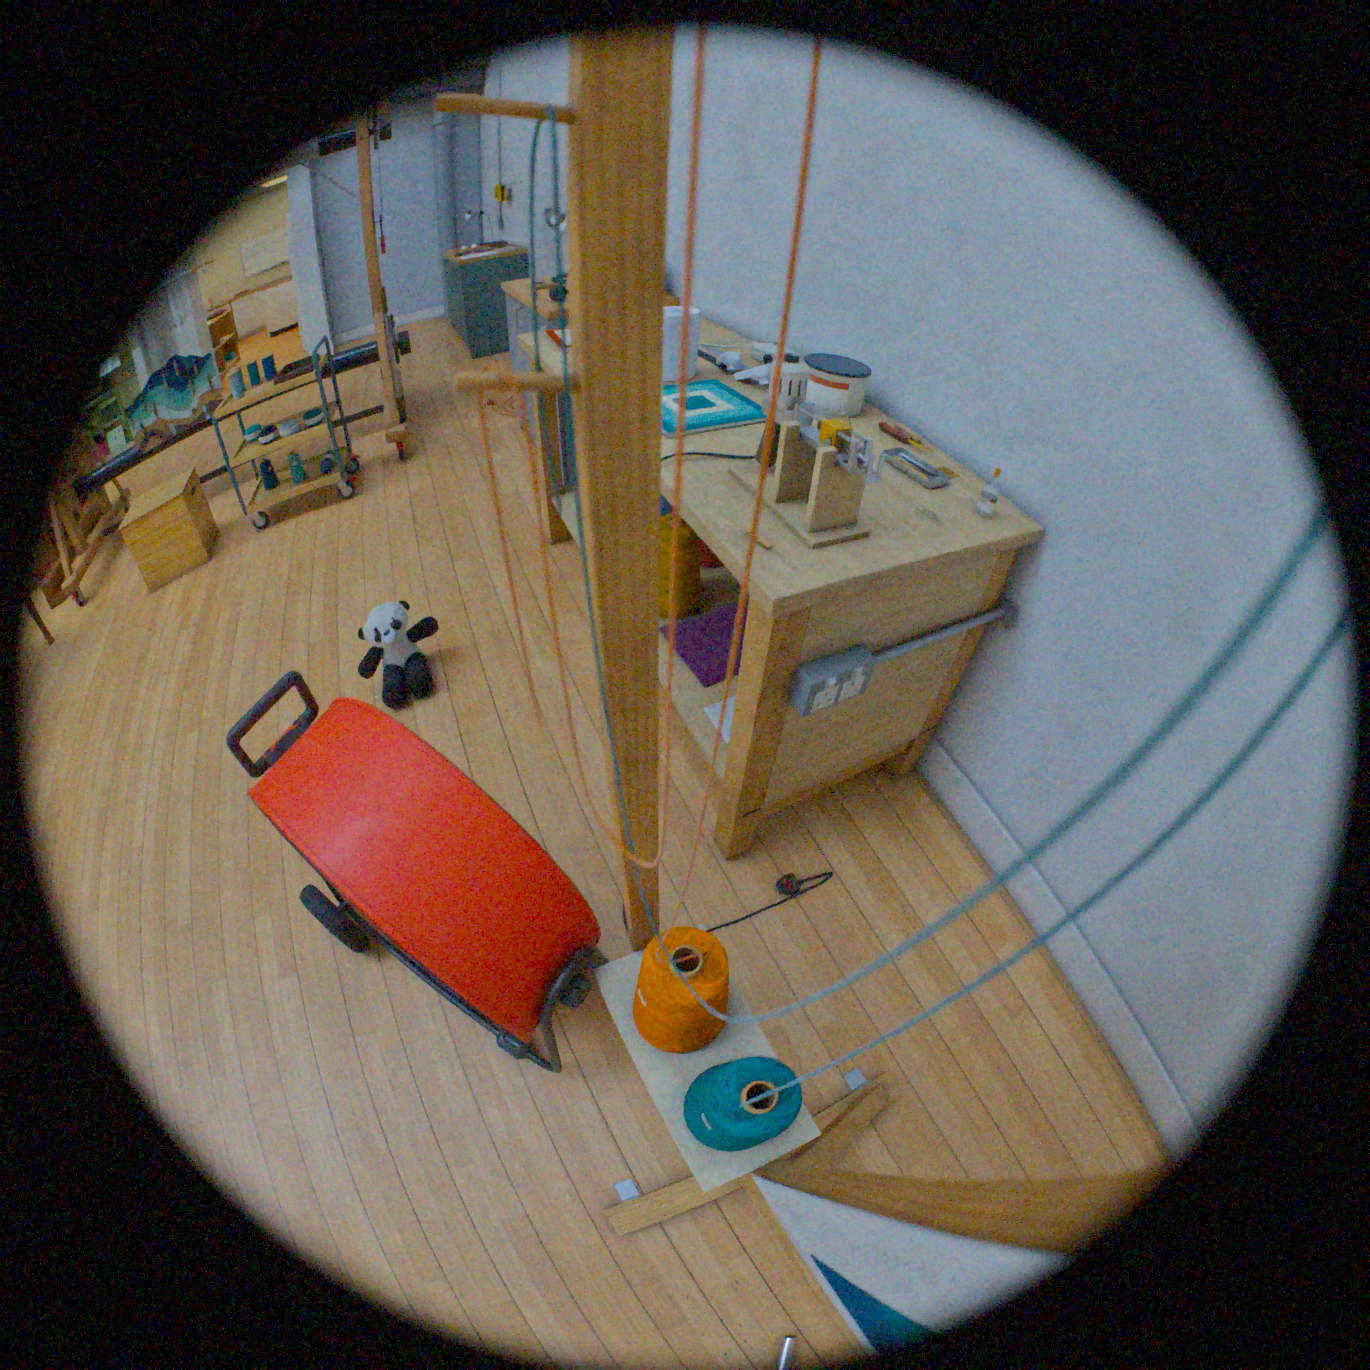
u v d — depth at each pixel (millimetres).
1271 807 655
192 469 2162
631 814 593
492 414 3264
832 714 1188
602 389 278
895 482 1066
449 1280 736
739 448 1113
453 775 759
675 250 1881
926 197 882
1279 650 599
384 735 766
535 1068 1118
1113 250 594
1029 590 1130
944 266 955
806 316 1437
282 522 2517
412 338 4857
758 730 1097
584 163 182
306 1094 977
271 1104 933
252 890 1305
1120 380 729
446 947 678
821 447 801
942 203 858
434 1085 1060
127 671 1812
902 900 1417
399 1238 786
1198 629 759
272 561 2291
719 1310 747
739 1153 703
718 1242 866
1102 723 1034
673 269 1955
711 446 1113
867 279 1172
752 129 1188
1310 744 560
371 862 663
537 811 1554
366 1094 1014
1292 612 557
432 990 1212
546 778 1623
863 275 1176
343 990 1174
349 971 1210
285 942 1227
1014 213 727
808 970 1299
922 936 148
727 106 1205
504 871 755
